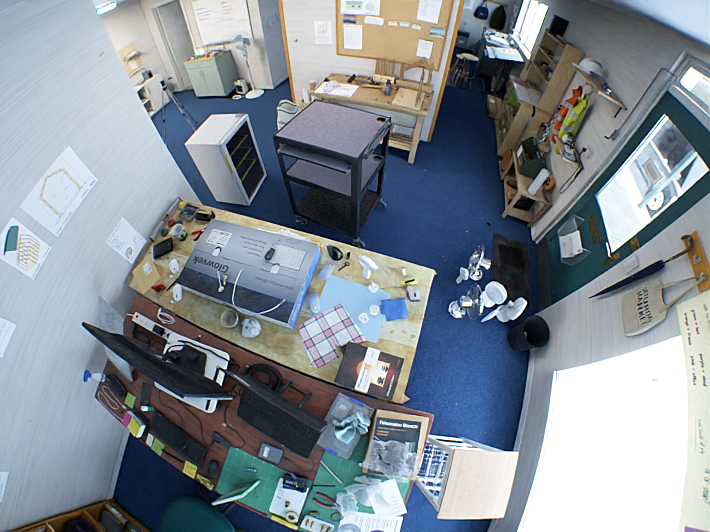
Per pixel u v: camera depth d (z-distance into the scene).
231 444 1.055
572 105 1.746
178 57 3.637
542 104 2.315
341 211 2.408
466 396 1.866
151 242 1.589
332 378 1.250
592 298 1.407
